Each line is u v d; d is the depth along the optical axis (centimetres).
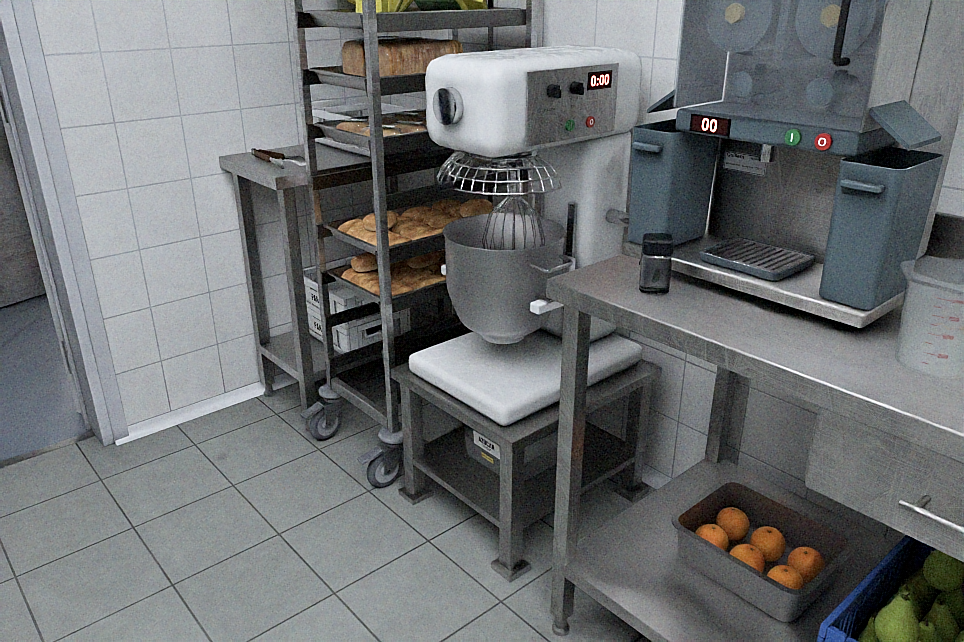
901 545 153.5
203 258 257.7
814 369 110.3
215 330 268.7
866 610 149.1
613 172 194.0
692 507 173.2
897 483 103.8
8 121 222.5
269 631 181.1
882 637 132.8
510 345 211.7
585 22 208.4
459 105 163.8
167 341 258.3
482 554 205.2
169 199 244.1
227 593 192.5
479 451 216.0
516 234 205.2
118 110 226.2
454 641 178.1
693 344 122.3
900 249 117.7
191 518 219.6
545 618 184.4
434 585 194.7
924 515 97.6
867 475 106.8
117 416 254.0
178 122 238.7
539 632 180.5
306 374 252.7
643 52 196.8
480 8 216.7
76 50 214.3
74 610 187.4
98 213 231.3
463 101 164.2
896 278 120.7
